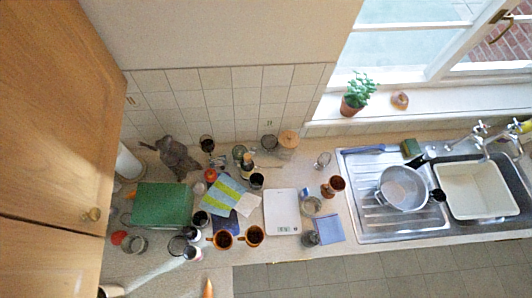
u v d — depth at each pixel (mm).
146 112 1045
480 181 1471
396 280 1945
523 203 1332
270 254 1136
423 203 1150
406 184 1263
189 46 773
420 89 1342
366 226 1208
